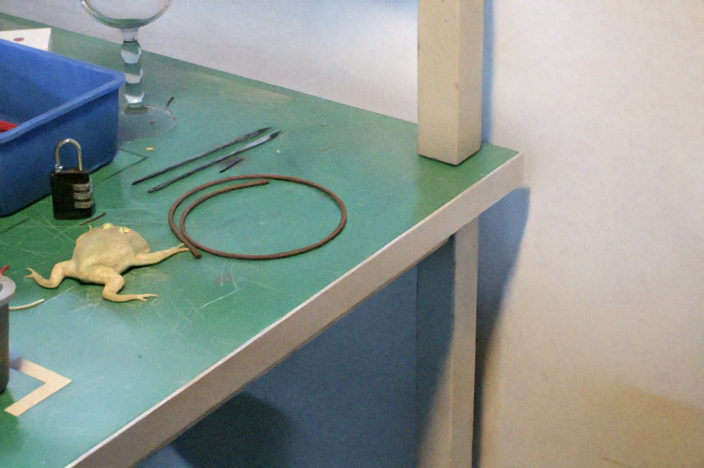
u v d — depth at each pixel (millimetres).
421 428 1444
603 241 1352
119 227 1172
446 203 1242
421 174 1288
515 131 1361
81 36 1579
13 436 967
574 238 1369
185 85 1460
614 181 1321
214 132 1366
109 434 969
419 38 1267
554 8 1287
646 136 1284
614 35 1264
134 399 1003
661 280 1332
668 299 1336
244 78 1473
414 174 1288
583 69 1294
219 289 1126
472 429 1459
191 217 1225
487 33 1336
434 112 1288
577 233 1365
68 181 1208
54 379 1023
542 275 1406
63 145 1251
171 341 1065
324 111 1402
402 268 1207
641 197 1311
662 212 1304
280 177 1279
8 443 960
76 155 1269
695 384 1354
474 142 1312
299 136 1356
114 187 1273
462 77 1266
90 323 1086
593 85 1295
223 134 1362
